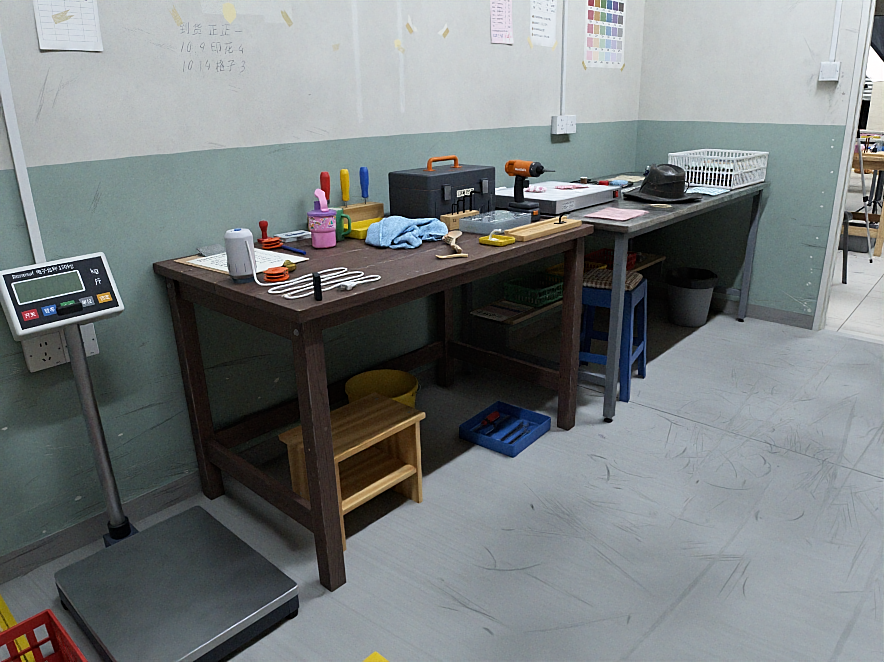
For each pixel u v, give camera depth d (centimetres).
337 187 217.6
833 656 135.6
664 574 163.1
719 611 150.1
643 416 245.9
